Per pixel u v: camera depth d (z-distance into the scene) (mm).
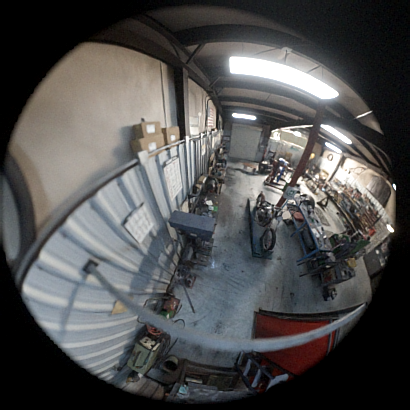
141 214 826
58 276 183
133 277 812
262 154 7453
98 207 449
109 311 459
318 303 928
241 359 557
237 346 167
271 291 1605
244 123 6425
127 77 359
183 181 1680
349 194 2370
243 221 3248
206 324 1274
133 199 712
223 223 3216
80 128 289
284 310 1187
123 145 635
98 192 442
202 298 1691
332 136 2128
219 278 2008
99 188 488
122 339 468
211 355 752
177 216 1315
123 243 686
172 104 1003
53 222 193
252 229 2788
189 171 1851
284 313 764
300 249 2237
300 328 334
